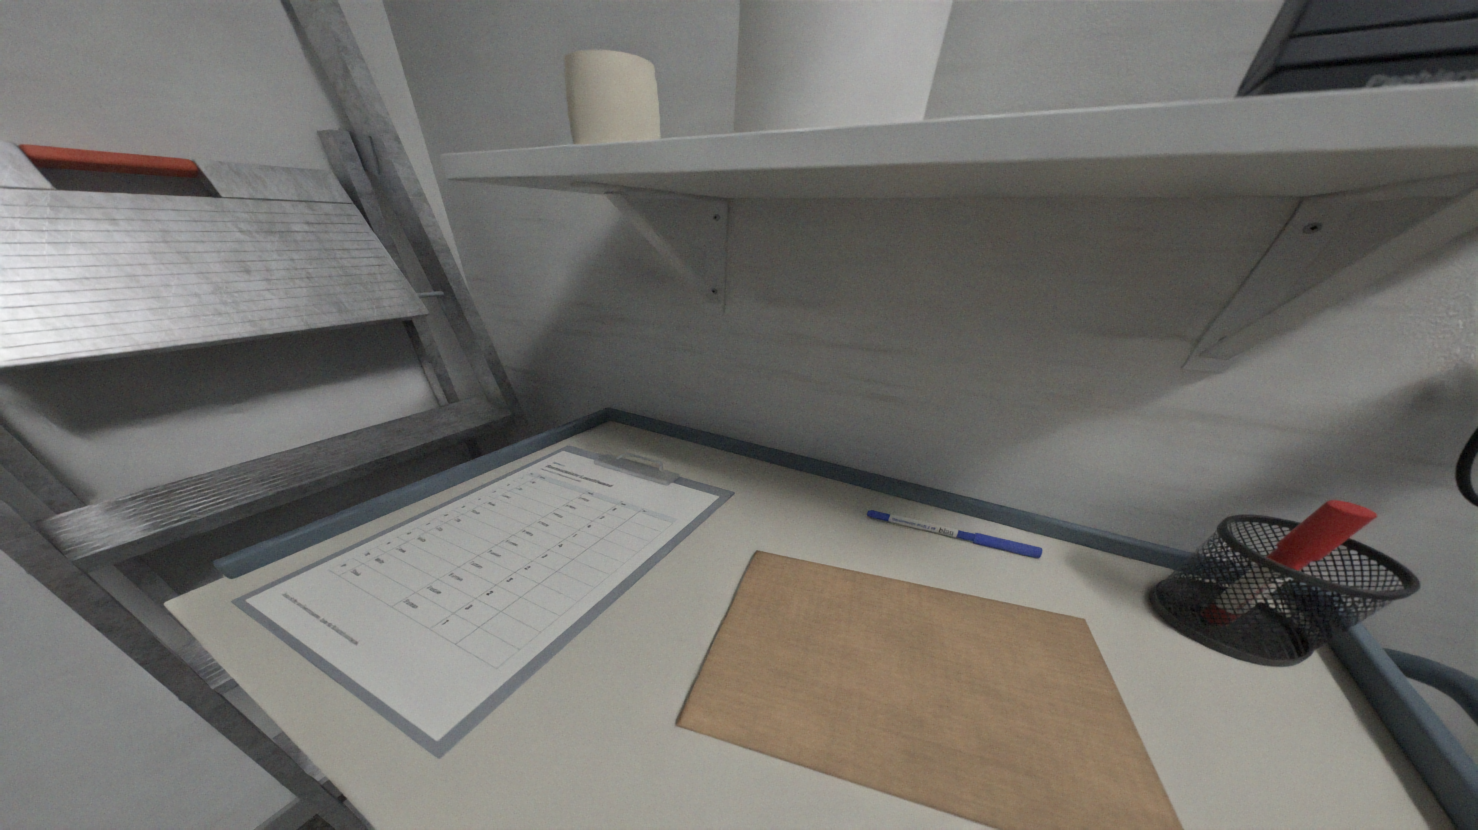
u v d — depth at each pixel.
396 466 0.732
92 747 0.552
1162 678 0.290
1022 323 0.387
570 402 0.752
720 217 0.461
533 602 0.331
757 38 0.250
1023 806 0.220
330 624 0.308
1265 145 0.147
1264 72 0.182
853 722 0.256
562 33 0.444
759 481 0.503
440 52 0.521
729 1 0.367
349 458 0.545
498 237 0.632
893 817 0.218
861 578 0.362
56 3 0.367
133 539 0.407
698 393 0.606
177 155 0.443
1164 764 0.243
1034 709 0.266
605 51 0.277
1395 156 0.146
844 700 0.268
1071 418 0.407
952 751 0.243
